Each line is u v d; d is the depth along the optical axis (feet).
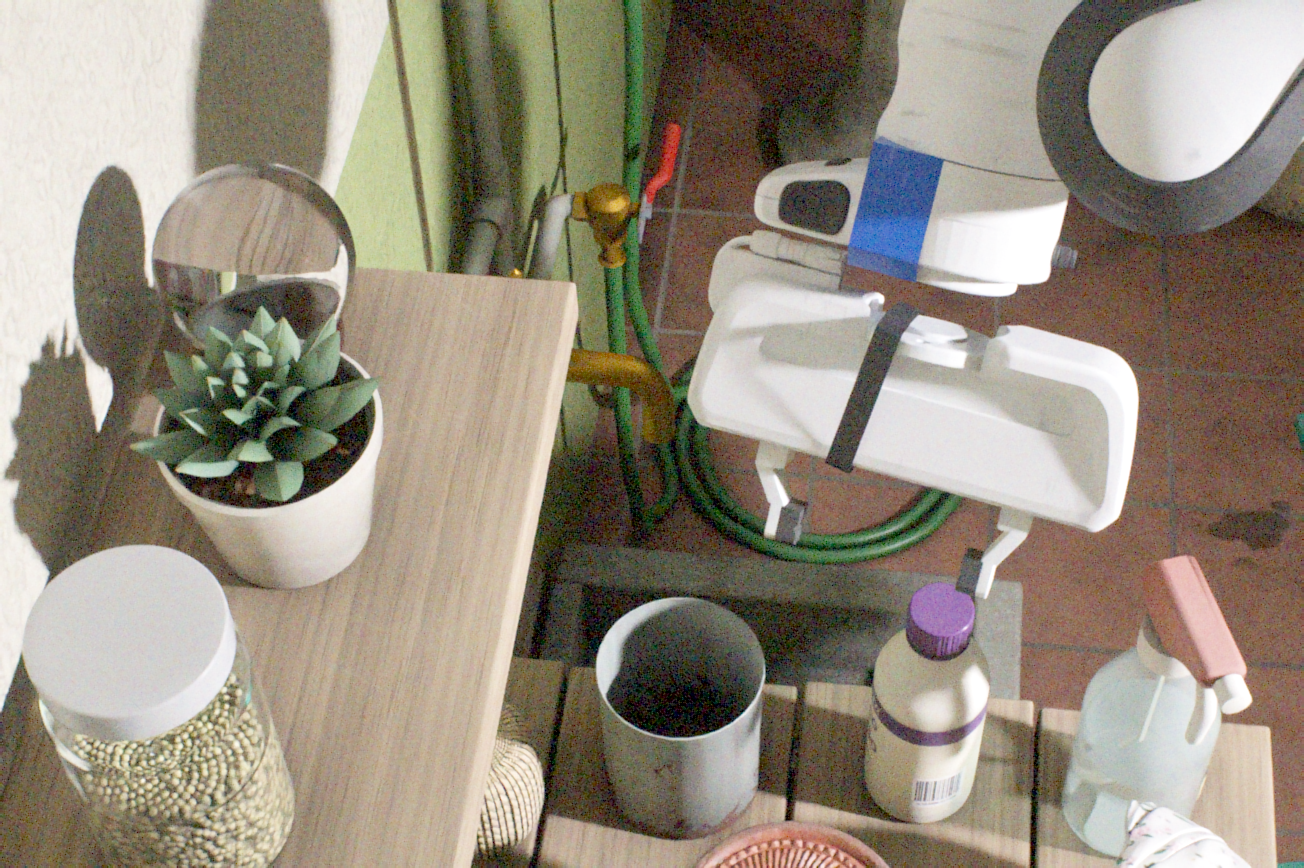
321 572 2.674
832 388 3.187
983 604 6.943
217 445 2.528
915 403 3.158
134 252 2.956
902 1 8.216
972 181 2.978
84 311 2.785
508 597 2.679
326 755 2.542
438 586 2.690
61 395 2.729
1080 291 8.533
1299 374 8.242
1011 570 7.705
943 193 2.992
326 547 2.628
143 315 3.015
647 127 9.054
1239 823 3.890
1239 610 7.573
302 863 2.454
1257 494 7.889
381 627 2.654
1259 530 7.782
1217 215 2.666
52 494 2.725
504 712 3.802
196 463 2.497
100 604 2.203
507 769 3.731
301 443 2.517
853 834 3.900
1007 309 8.482
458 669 2.613
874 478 7.978
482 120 5.025
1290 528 7.789
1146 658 3.489
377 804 2.500
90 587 2.216
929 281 3.067
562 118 6.710
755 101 9.261
